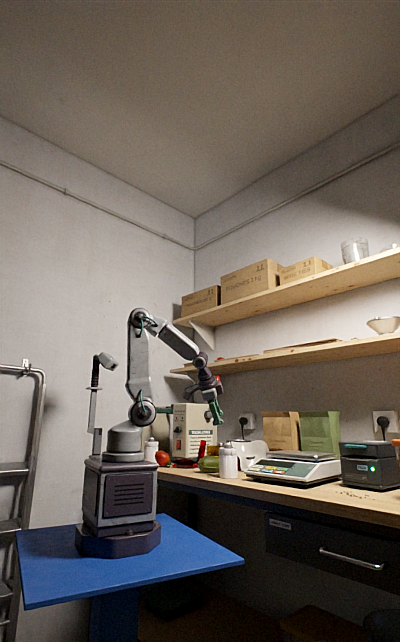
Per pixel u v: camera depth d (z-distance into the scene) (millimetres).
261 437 1862
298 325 1818
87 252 1980
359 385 1534
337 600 1443
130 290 2134
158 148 1983
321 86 1609
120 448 977
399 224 1532
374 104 1697
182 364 2308
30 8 1317
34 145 1881
